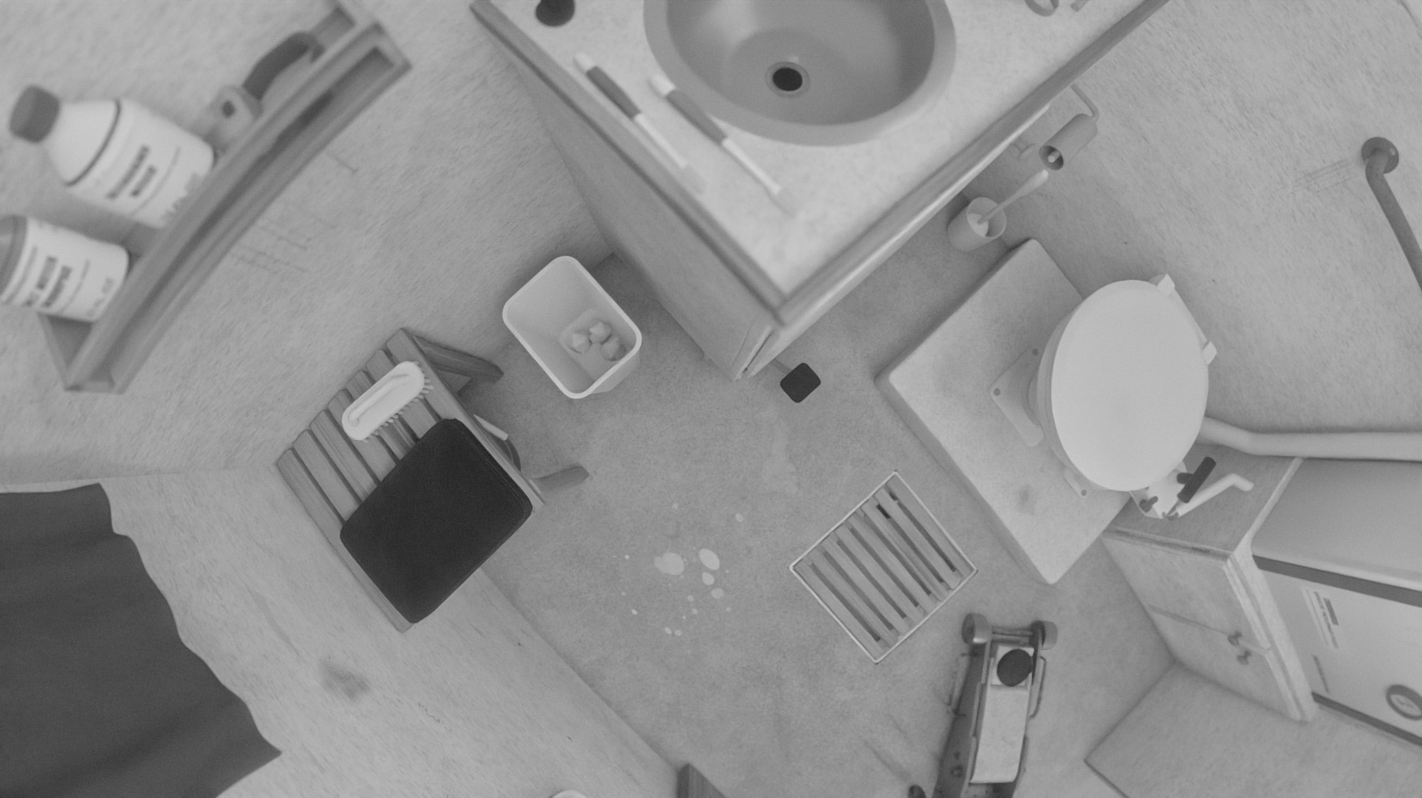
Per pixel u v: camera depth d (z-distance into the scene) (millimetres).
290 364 709
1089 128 665
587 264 1282
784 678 1313
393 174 583
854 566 1321
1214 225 751
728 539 1319
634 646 1314
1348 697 696
